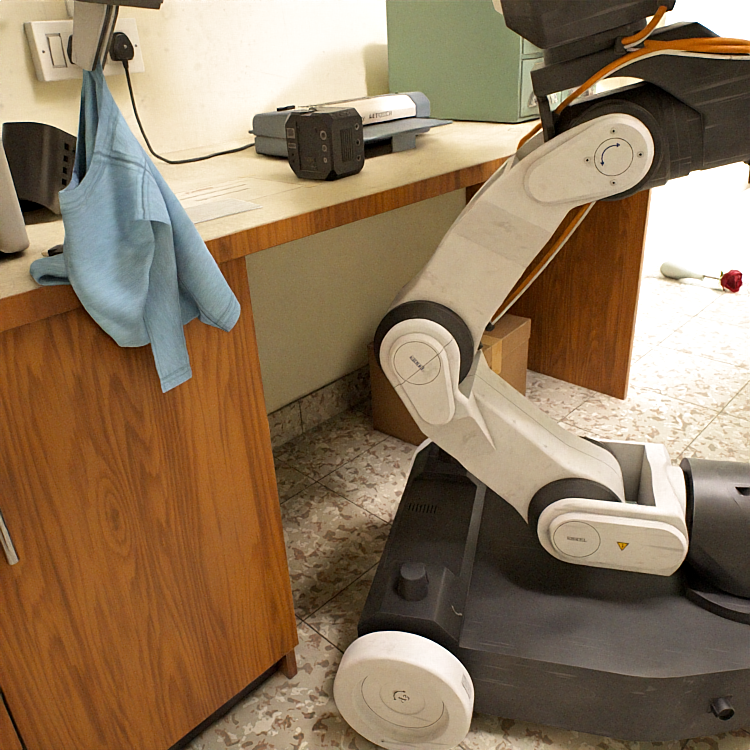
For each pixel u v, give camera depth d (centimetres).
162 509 82.0
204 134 138.5
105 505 76.2
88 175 59.4
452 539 112.8
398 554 110.3
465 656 96.5
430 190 98.2
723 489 95.9
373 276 181.9
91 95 60.4
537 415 105.0
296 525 147.9
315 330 171.7
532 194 79.9
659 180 80.0
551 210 81.0
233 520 91.0
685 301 249.2
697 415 178.9
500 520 119.8
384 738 99.1
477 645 96.0
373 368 172.5
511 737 101.5
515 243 85.5
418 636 94.5
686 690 91.1
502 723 103.6
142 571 82.4
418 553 110.2
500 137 126.8
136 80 125.6
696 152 77.3
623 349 182.4
